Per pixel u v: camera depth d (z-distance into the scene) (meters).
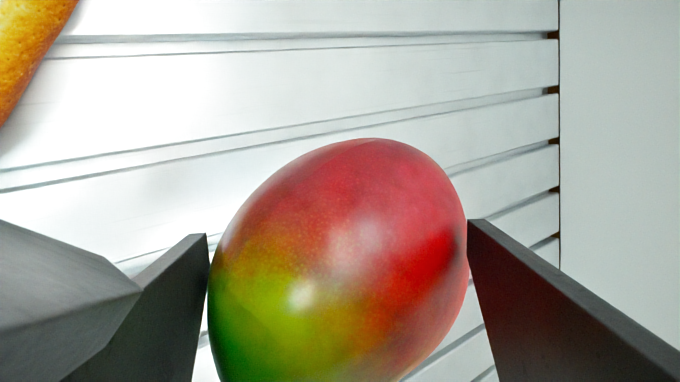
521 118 0.388
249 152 0.236
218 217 0.230
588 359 0.053
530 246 0.448
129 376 0.061
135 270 0.214
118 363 0.059
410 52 0.297
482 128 0.356
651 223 0.378
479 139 0.355
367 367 0.084
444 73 0.320
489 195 0.374
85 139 0.189
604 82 0.383
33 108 0.177
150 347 0.068
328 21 0.255
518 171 0.396
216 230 0.230
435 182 0.102
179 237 0.219
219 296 0.081
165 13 0.202
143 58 0.199
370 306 0.081
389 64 0.287
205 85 0.217
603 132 0.394
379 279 0.083
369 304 0.081
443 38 0.331
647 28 0.345
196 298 0.091
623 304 0.418
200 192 0.223
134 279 0.071
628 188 0.388
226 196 0.231
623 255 0.406
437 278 0.093
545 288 0.063
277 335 0.077
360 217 0.085
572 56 0.401
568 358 0.058
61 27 0.159
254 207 0.089
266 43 0.246
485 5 0.338
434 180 0.102
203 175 0.222
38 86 0.177
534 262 0.070
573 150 0.423
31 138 0.178
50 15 0.150
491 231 0.089
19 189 0.178
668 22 0.332
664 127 0.352
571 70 0.405
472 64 0.338
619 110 0.378
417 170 0.100
